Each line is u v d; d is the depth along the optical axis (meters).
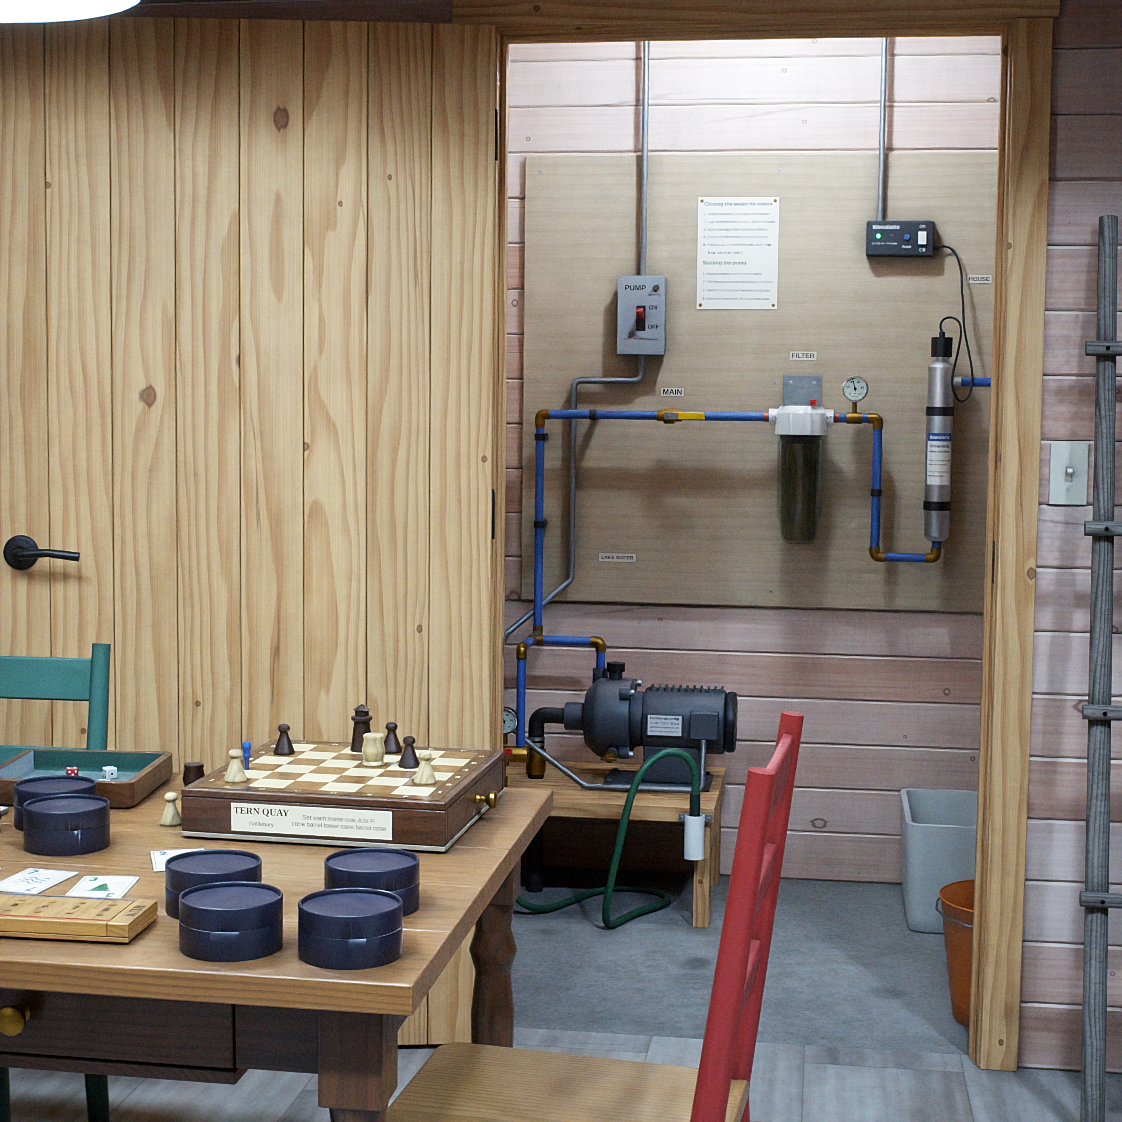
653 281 4.640
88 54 3.287
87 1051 1.749
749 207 4.648
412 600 3.422
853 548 4.684
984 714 3.425
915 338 4.614
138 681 3.396
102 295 3.328
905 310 4.612
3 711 3.382
